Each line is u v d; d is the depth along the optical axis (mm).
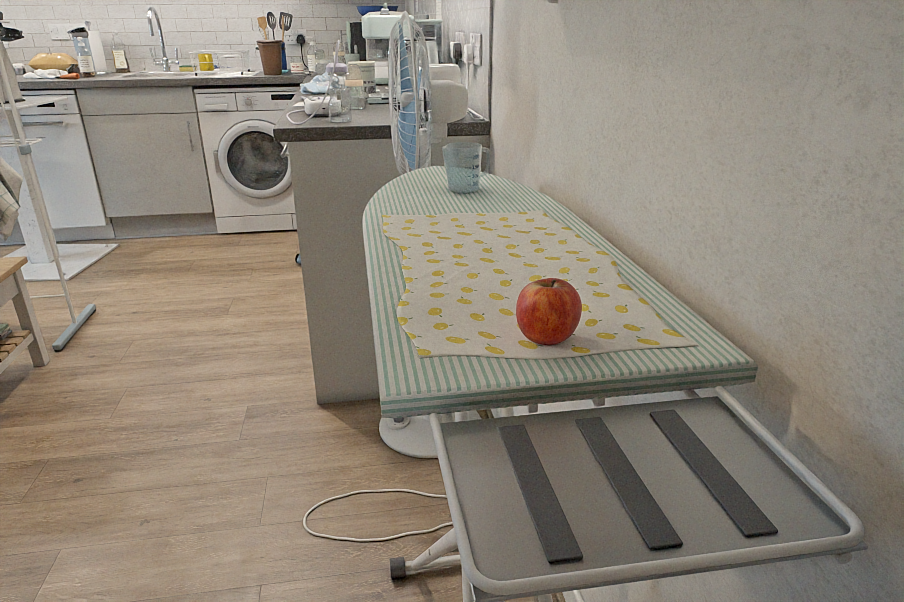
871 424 519
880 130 489
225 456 1861
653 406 573
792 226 596
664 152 828
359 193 1843
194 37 3842
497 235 946
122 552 1525
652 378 583
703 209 745
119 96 3399
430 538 1559
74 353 2454
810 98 561
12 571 1475
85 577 1457
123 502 1685
